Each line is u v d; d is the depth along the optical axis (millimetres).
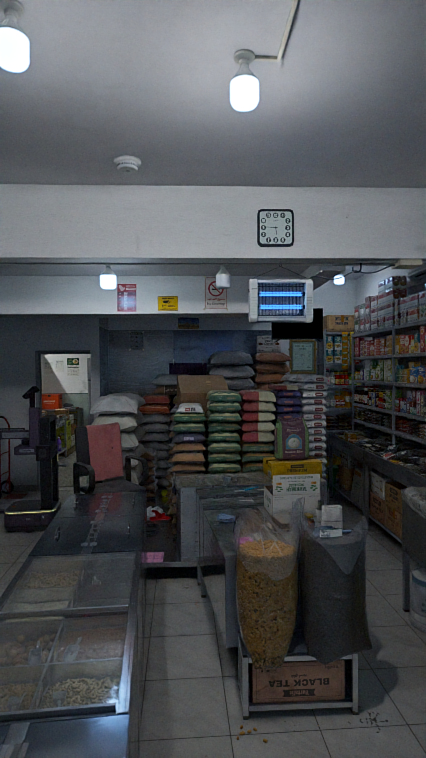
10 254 3469
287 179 3414
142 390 7193
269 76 2207
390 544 4858
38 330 7106
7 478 7131
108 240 3500
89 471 4179
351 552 2475
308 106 2463
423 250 3610
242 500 3700
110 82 2243
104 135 2750
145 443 6568
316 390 4691
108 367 7165
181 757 2217
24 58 1759
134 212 3504
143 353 7183
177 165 3164
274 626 2429
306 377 4635
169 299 4402
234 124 2638
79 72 2165
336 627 2446
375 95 2368
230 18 1839
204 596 3762
